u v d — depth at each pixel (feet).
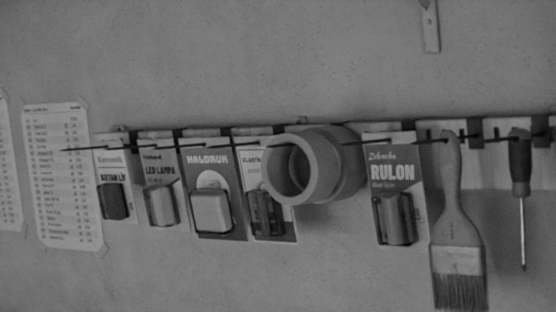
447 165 3.795
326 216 4.742
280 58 4.754
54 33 5.859
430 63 4.216
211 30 5.019
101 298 6.019
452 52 4.137
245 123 4.979
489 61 4.033
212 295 5.365
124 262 5.811
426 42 4.192
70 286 6.207
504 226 4.122
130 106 5.529
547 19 3.838
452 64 4.147
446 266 3.861
